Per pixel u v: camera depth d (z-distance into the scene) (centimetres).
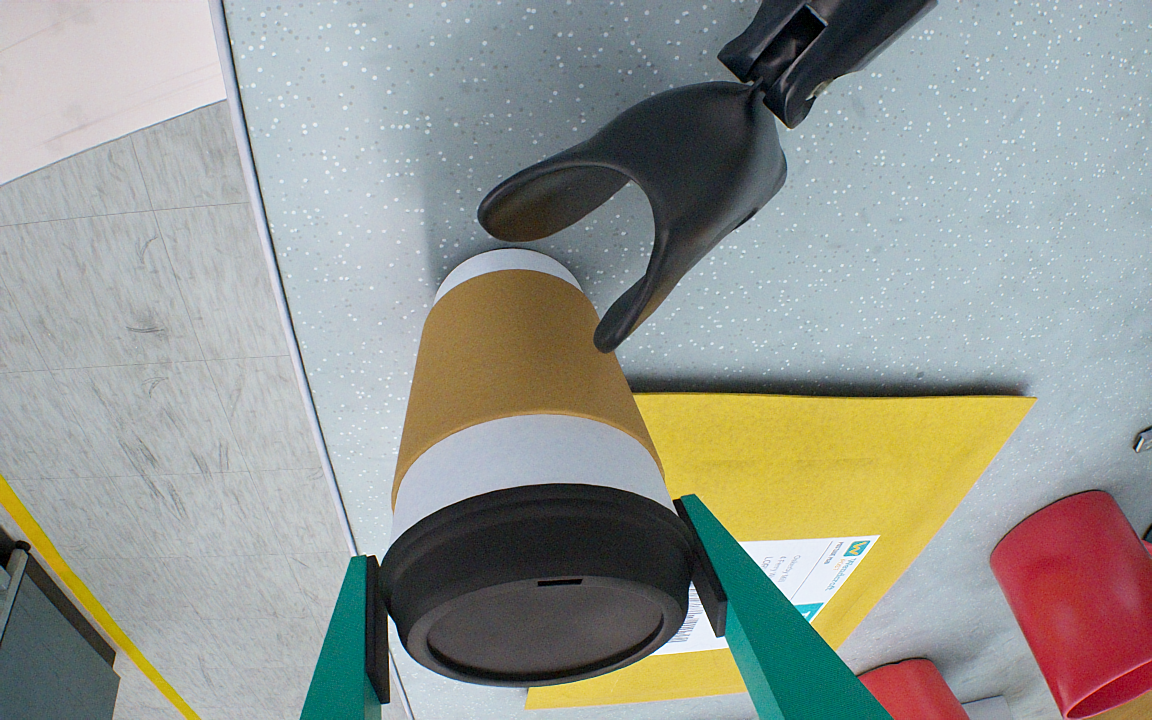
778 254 22.5
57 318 113.2
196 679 208.2
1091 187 22.0
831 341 25.5
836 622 39.0
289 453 143.1
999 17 17.7
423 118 18.1
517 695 42.8
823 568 32.9
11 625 142.9
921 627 44.7
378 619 15.2
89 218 102.0
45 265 106.0
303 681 214.2
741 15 17.2
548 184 15.2
